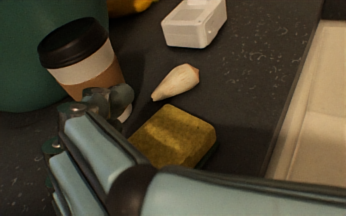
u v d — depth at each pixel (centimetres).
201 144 18.6
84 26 20.7
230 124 22.6
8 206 22.6
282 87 24.2
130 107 26.8
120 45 40.6
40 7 22.5
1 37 21.8
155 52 35.8
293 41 29.0
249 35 32.4
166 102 27.1
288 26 31.5
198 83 28.0
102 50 20.4
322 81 41.9
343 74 39.1
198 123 19.7
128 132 25.3
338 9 34.5
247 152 20.0
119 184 5.4
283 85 24.3
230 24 35.9
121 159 6.1
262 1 38.4
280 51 28.3
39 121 31.0
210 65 29.9
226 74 27.9
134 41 40.2
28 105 30.1
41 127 30.0
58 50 18.6
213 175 5.3
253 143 20.5
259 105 23.3
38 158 26.1
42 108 33.0
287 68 25.9
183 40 32.5
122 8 46.2
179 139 19.0
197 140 18.5
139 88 30.4
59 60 19.0
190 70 25.8
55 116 30.9
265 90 24.5
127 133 25.3
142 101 28.4
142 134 20.4
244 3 39.6
